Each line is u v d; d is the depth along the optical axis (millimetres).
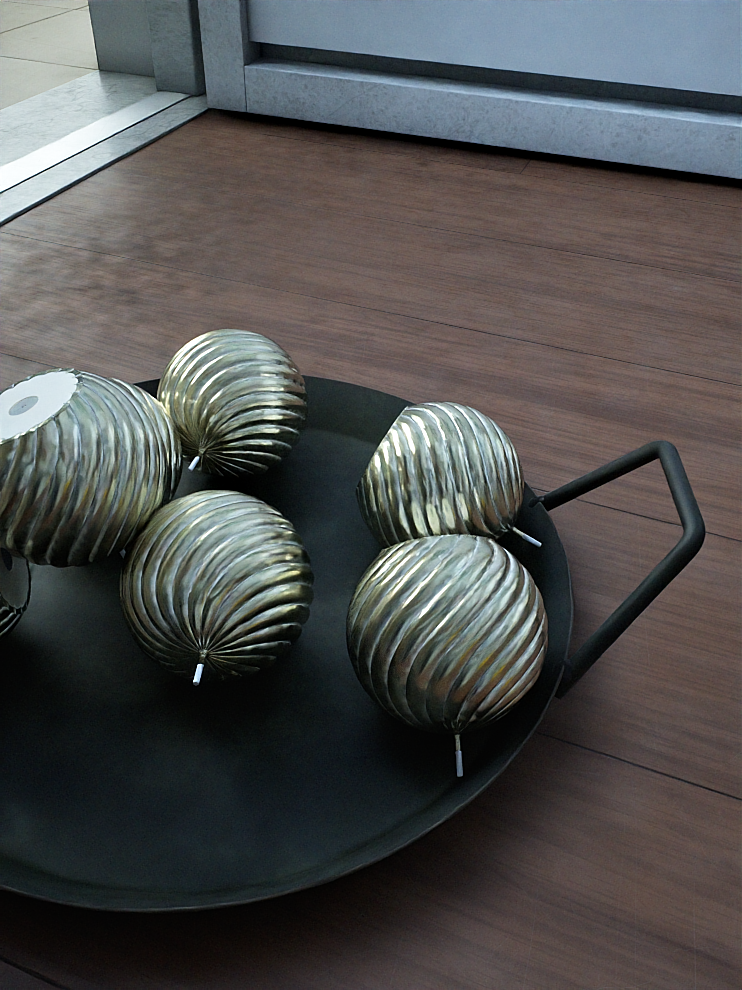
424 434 495
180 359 567
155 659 444
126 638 500
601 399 699
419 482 487
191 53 1247
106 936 376
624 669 492
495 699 406
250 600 423
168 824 414
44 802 421
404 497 490
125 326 775
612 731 460
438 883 396
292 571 439
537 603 425
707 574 550
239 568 421
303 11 1115
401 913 386
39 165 1055
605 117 1051
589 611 525
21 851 402
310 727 456
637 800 430
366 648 415
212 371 550
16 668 482
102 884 391
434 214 977
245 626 423
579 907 389
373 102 1134
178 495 597
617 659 497
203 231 932
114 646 495
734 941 379
